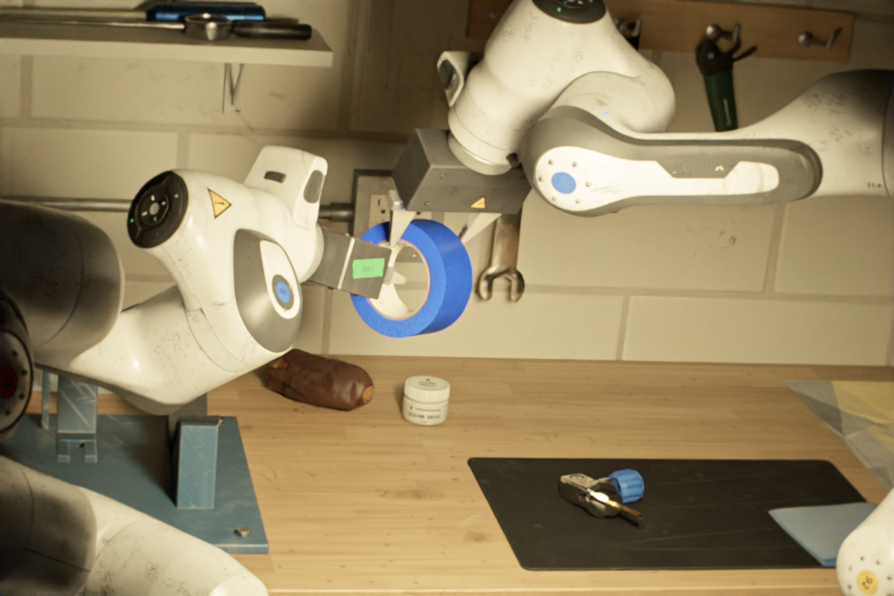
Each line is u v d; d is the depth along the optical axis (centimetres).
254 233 168.4
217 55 234.7
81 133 249.7
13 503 140.9
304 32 240.9
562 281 269.5
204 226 165.4
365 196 255.7
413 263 264.6
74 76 246.9
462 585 204.0
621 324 273.7
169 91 250.0
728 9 258.3
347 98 255.0
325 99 254.4
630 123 172.1
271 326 166.0
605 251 269.2
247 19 242.9
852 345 281.8
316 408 247.0
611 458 239.4
